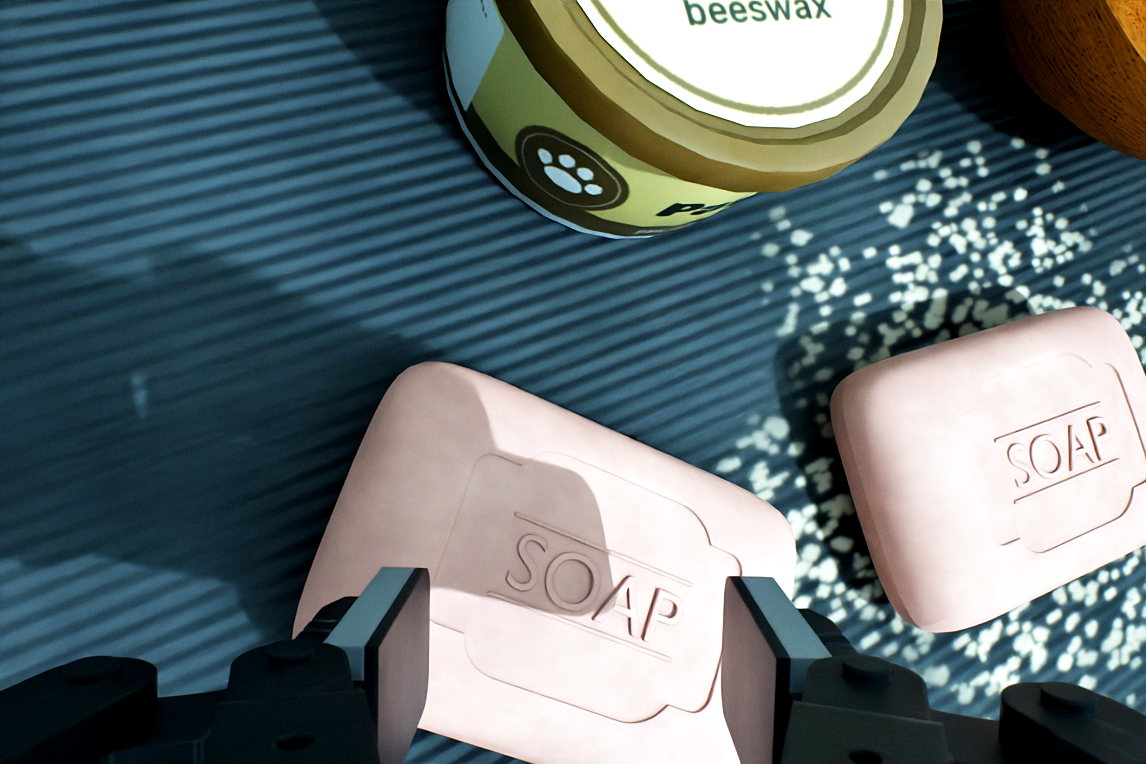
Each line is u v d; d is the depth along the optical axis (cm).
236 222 18.0
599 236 21.0
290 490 17.5
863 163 24.5
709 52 15.7
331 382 18.1
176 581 16.4
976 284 25.2
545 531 16.3
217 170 18.0
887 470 20.1
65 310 16.6
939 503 19.8
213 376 17.3
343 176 19.0
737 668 13.0
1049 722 8.7
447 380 16.5
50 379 16.3
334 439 17.9
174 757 9.0
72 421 16.3
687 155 15.2
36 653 15.4
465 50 18.1
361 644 10.6
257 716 7.3
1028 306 25.8
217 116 18.2
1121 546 22.0
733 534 17.9
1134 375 23.0
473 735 15.8
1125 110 22.5
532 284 20.2
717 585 17.5
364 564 15.2
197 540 16.7
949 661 22.5
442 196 19.7
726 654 13.9
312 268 18.4
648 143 15.1
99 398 16.5
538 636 16.0
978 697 22.7
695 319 21.6
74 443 16.2
